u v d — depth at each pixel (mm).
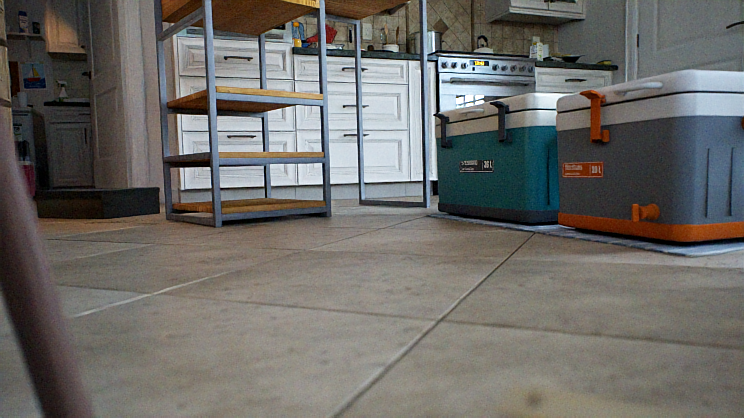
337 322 644
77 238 1611
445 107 3484
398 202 2593
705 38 3344
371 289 818
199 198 3080
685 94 1071
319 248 1266
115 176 3770
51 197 2439
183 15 2085
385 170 3411
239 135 3020
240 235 1575
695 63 3405
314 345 562
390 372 482
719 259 987
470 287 813
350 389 446
